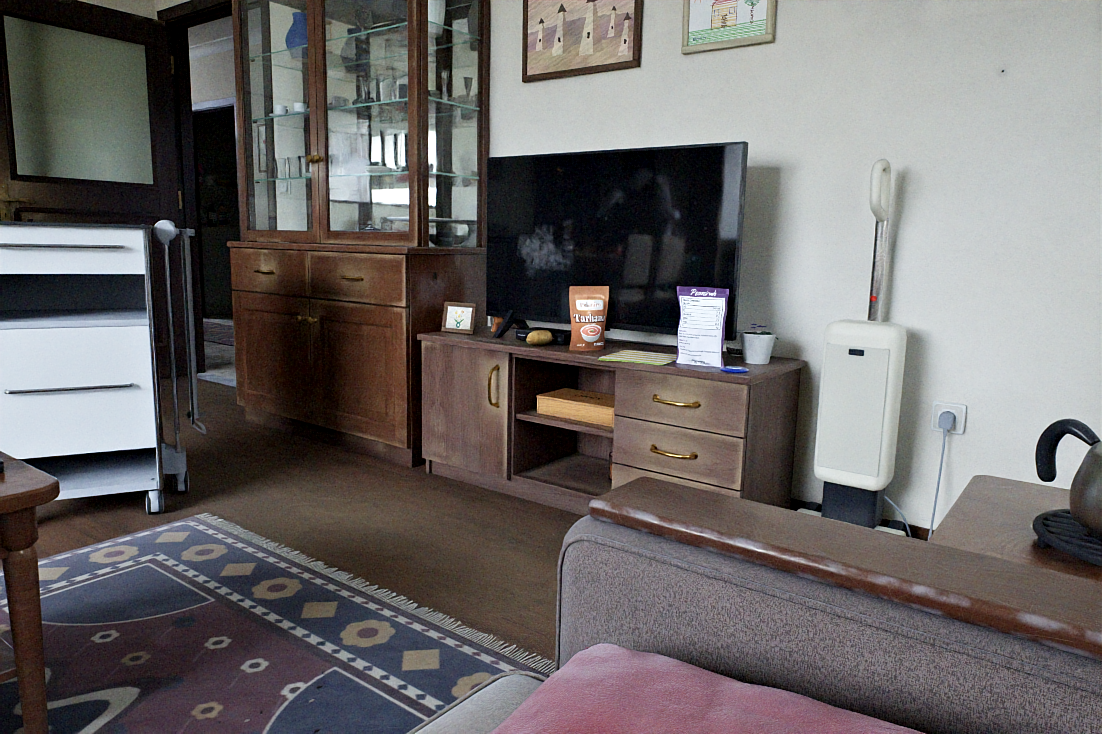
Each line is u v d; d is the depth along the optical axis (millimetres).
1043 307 1942
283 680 1461
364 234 2911
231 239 8163
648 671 543
